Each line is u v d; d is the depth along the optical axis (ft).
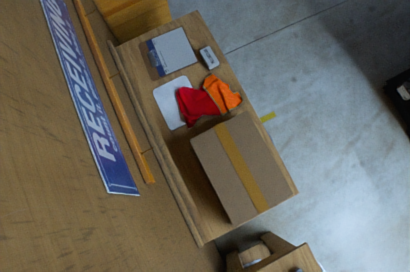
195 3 8.375
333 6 8.296
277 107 7.577
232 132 4.040
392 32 8.040
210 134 4.040
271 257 4.516
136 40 4.905
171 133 4.511
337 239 6.770
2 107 0.953
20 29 1.394
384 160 7.182
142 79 4.732
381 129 7.374
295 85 7.707
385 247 6.681
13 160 0.886
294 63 7.856
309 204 6.988
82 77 2.154
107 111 2.556
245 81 7.763
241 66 7.866
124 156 2.413
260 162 3.935
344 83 7.693
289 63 7.858
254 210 3.791
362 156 7.223
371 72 7.754
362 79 7.711
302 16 8.201
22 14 1.504
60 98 1.558
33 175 0.963
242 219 3.768
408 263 6.571
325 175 7.140
